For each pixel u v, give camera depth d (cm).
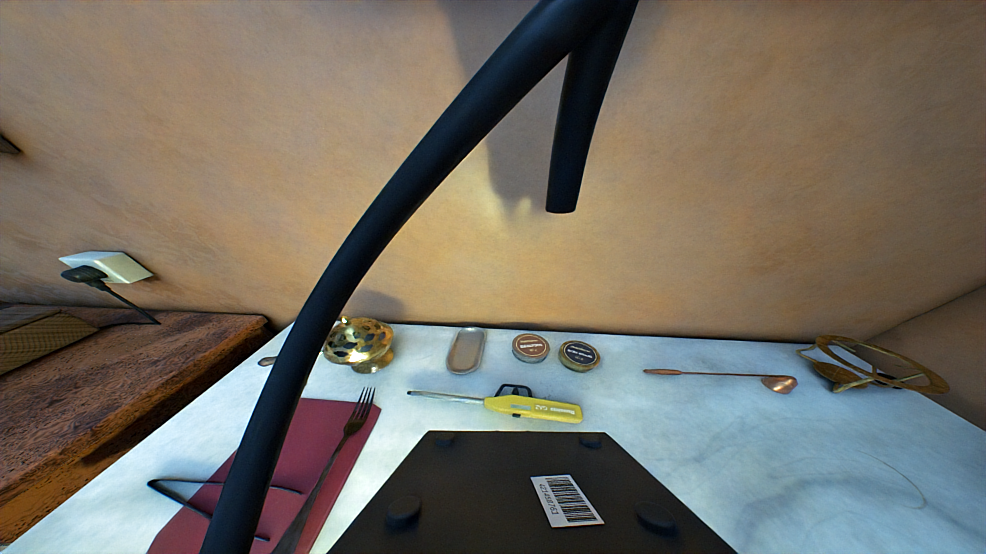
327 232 37.5
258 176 31.6
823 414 35.3
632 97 23.5
